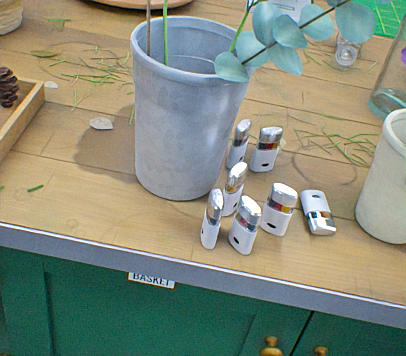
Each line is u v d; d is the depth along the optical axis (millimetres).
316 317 686
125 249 598
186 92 545
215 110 568
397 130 660
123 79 880
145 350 813
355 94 967
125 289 716
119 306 744
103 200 652
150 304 731
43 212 621
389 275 630
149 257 599
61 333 814
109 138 750
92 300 744
